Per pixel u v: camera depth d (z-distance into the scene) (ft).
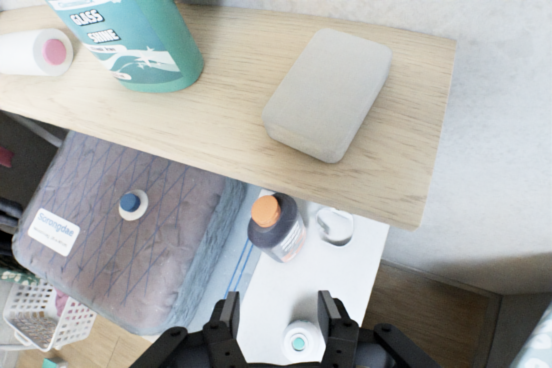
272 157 0.757
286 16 0.917
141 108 0.887
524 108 0.908
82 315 4.463
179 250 1.635
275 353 1.791
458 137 1.196
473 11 0.693
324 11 0.880
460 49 0.817
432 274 3.957
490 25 0.706
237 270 2.000
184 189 1.730
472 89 0.936
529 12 0.616
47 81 1.026
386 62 0.689
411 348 0.407
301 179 0.724
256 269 1.981
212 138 0.806
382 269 4.366
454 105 1.039
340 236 1.963
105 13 0.603
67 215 1.813
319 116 0.668
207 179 1.745
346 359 0.367
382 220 0.693
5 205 2.748
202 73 0.892
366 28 0.850
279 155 0.756
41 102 0.991
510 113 0.956
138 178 1.810
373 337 0.461
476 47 0.787
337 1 0.830
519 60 0.759
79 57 1.035
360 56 0.706
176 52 0.759
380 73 0.682
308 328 1.575
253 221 1.325
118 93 0.927
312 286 1.888
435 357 3.856
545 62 0.720
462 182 1.514
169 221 1.678
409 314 4.102
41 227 1.802
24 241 1.809
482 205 1.659
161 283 1.583
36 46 0.879
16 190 4.269
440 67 0.767
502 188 1.410
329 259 1.926
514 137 1.054
